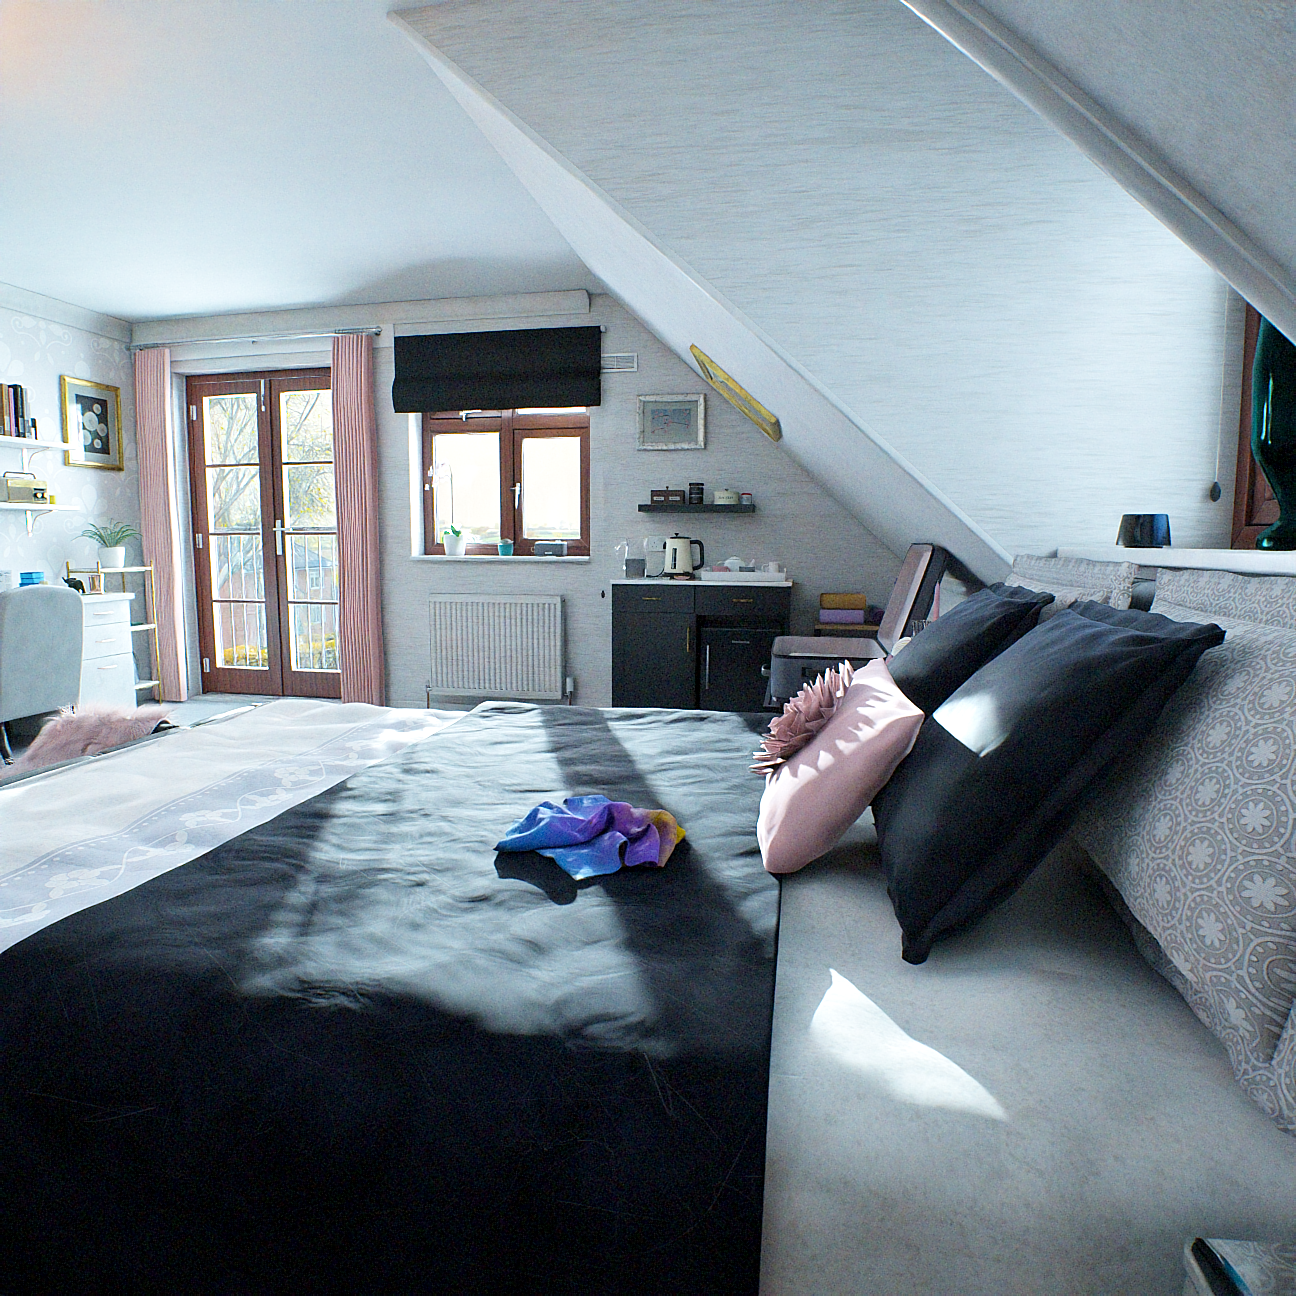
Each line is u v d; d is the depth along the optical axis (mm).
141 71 2202
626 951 833
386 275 4080
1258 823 638
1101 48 408
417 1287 622
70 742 2036
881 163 1822
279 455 4991
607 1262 587
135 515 5075
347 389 4627
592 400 4438
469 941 845
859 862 1145
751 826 1201
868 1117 618
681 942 856
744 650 4089
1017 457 1847
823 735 1146
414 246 3675
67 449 4349
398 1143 620
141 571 5141
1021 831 815
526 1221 594
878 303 1862
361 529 4717
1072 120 460
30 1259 705
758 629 4065
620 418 4476
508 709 2008
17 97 2294
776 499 4375
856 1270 582
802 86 1831
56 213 3171
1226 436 1759
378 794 1345
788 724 1238
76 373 4582
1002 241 1796
